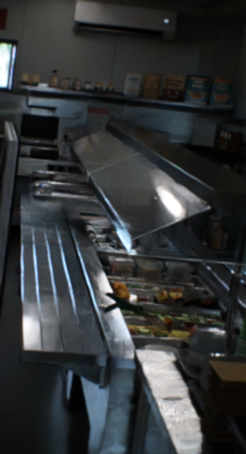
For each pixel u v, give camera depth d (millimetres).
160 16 11153
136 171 10921
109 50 11397
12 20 11266
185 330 4669
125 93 11246
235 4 9852
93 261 5493
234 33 11472
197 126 11599
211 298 5153
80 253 5694
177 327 4728
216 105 11339
